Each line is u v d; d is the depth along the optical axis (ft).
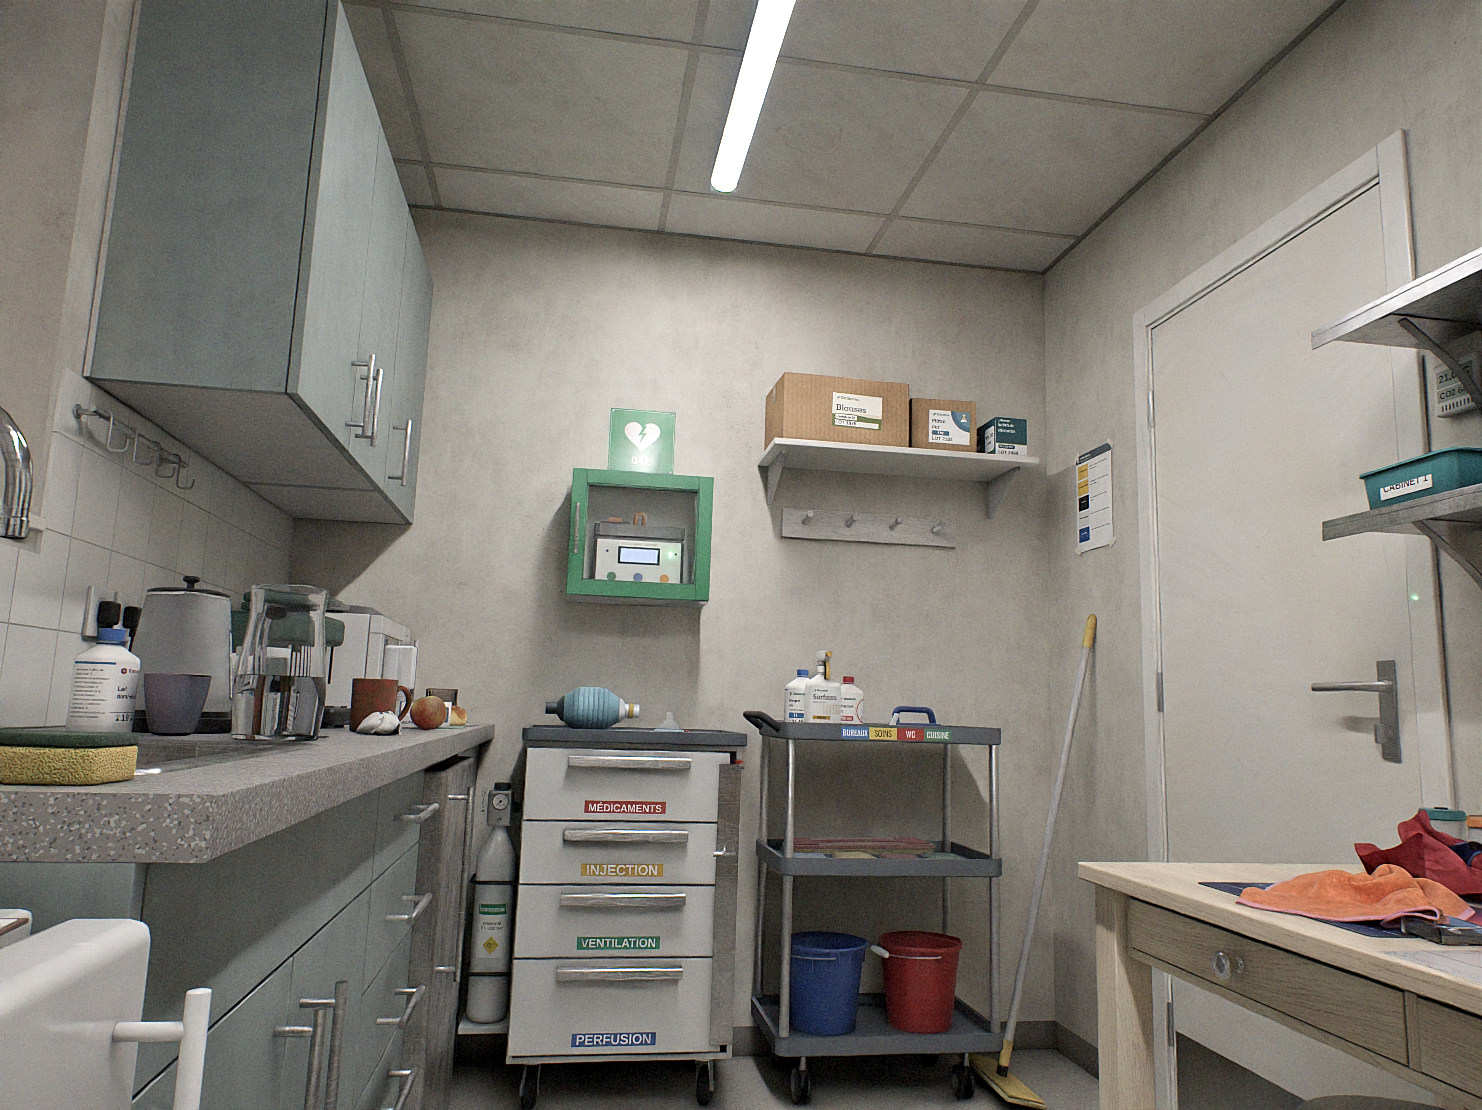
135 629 6.087
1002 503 10.948
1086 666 9.747
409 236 8.773
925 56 7.729
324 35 6.039
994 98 8.223
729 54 7.766
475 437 10.104
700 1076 8.393
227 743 4.053
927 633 10.589
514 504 10.070
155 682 4.694
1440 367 5.930
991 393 11.119
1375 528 5.407
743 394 10.640
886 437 9.916
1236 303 7.982
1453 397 5.827
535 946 8.117
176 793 2.064
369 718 5.656
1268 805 7.284
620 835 8.246
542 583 10.001
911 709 9.963
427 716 6.963
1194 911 4.369
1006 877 10.344
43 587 5.191
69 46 5.474
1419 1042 3.359
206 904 2.445
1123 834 9.153
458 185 9.888
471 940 8.670
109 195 5.667
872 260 11.117
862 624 10.486
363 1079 4.656
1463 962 3.302
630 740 8.459
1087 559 10.092
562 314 10.440
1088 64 7.761
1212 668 8.014
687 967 8.288
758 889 9.708
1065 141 8.805
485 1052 9.280
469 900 9.456
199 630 5.205
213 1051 2.559
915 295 11.141
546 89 8.297
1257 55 7.595
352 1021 4.319
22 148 5.354
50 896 1.990
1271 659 7.343
